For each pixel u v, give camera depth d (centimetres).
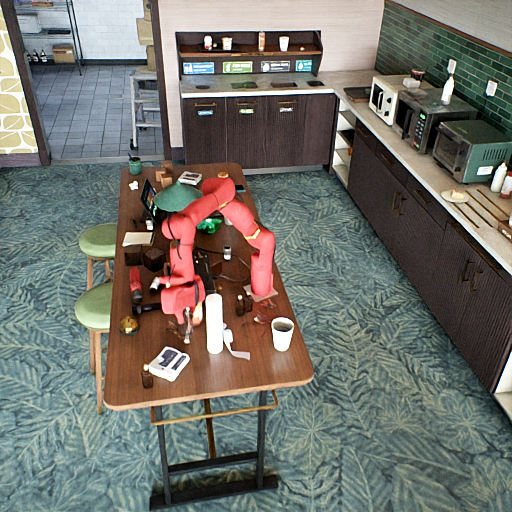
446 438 287.0
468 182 338.9
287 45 504.4
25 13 784.1
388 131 414.2
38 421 289.4
